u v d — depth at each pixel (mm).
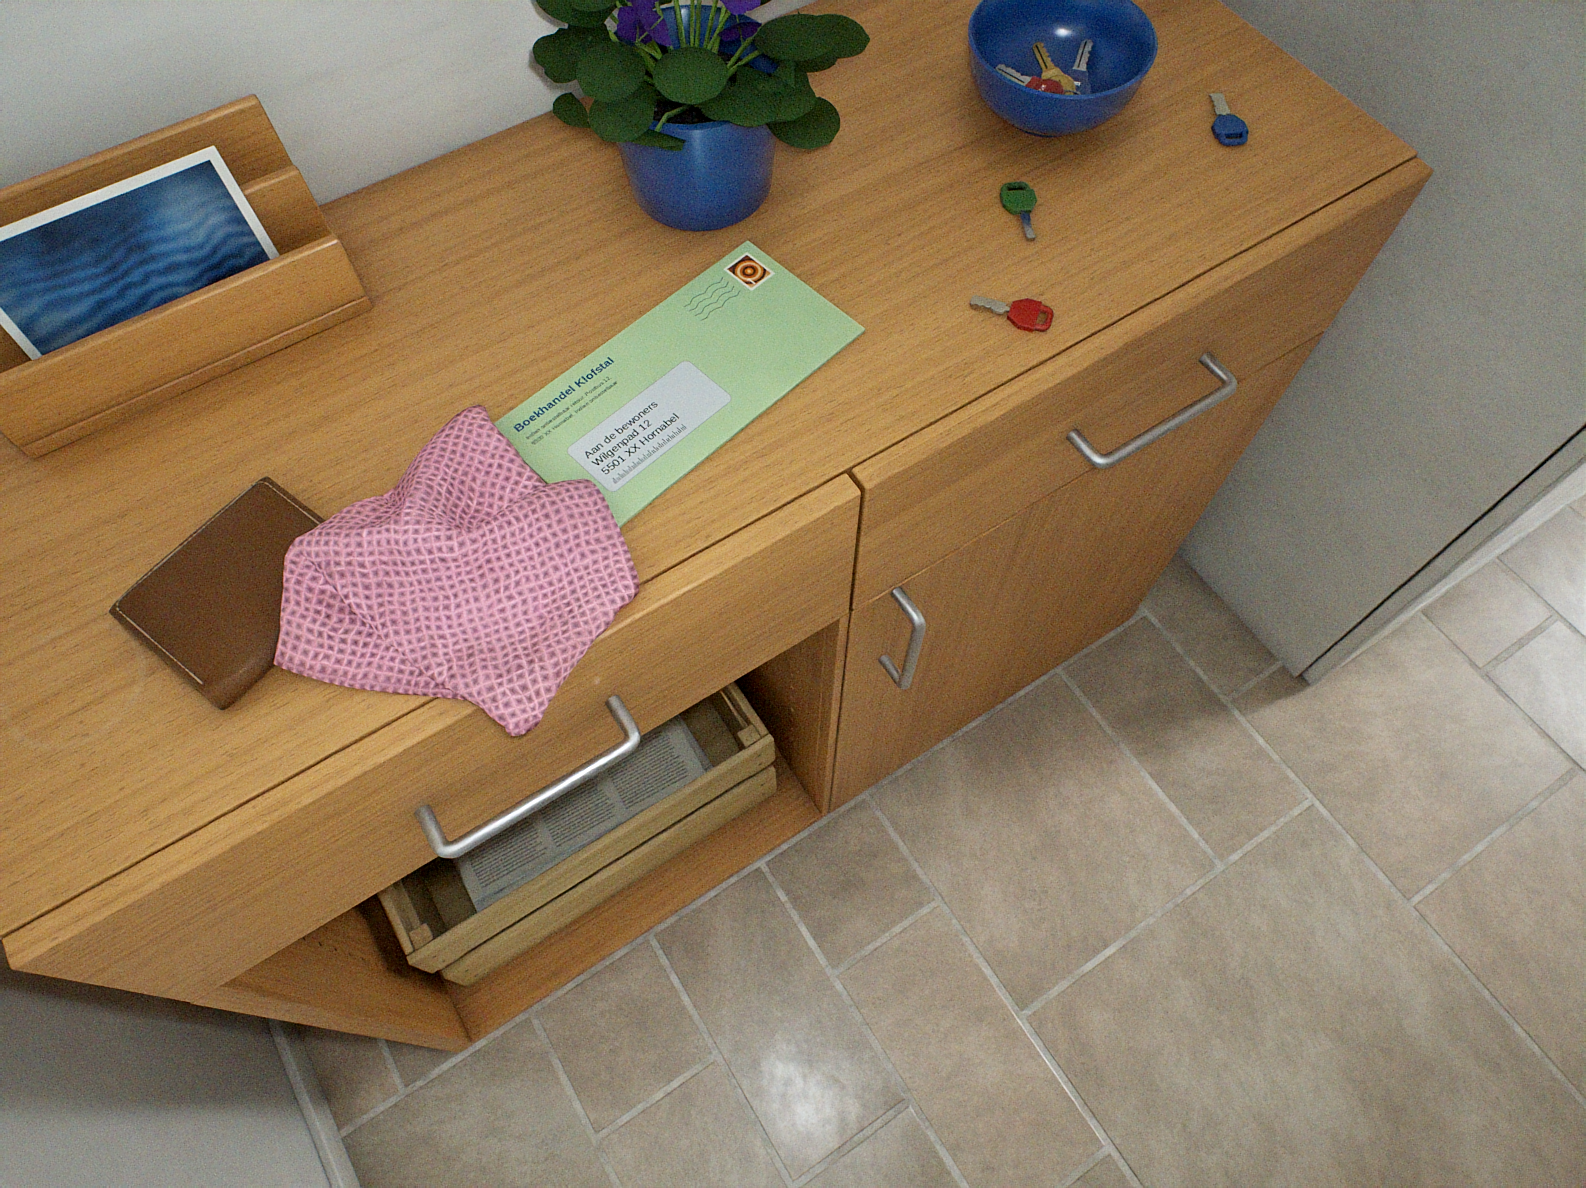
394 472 617
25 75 564
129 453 623
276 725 545
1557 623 1480
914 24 805
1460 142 883
